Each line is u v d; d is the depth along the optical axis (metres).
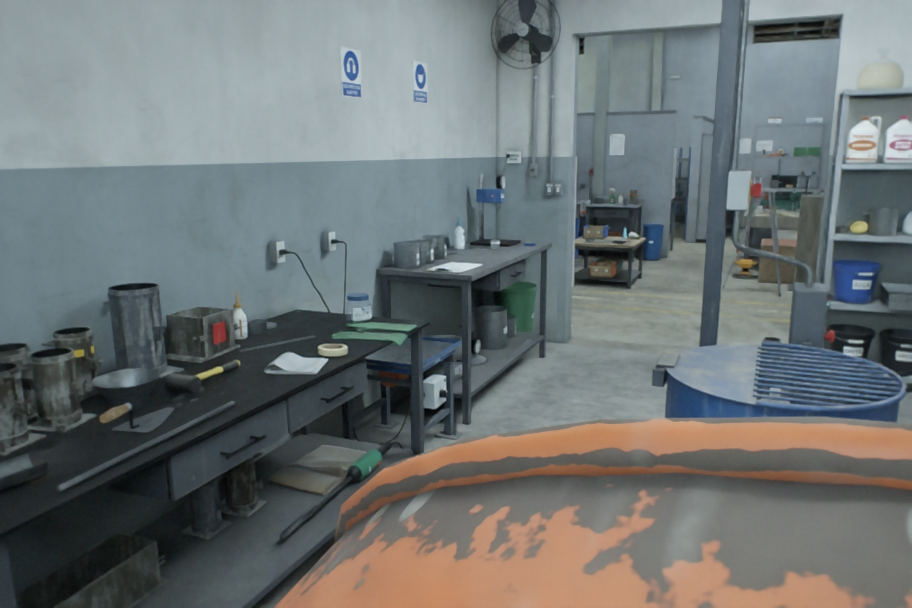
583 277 8.346
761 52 14.091
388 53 4.081
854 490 0.110
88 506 2.467
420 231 4.631
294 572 2.683
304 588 0.179
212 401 2.180
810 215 7.760
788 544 0.106
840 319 4.998
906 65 4.557
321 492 2.896
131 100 2.497
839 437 0.112
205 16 2.782
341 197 3.755
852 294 4.667
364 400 4.142
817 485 0.114
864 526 0.104
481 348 5.051
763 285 8.302
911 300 4.438
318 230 3.588
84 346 2.203
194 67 2.751
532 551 0.126
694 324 6.464
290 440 3.460
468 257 4.570
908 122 4.435
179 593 2.261
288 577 2.652
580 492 0.135
